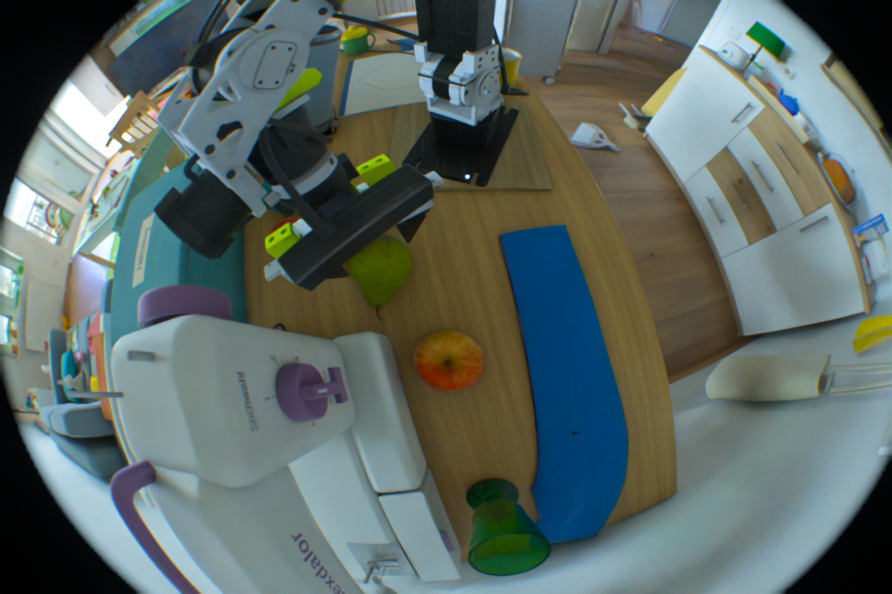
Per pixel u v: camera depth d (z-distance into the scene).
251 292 0.385
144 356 0.084
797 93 0.360
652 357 0.367
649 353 0.368
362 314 0.379
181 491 0.072
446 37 0.208
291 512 0.114
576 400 0.345
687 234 1.235
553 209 0.416
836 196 0.369
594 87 1.500
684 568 0.133
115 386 0.087
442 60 0.252
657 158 1.350
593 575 0.196
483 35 0.199
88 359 0.640
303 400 0.149
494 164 0.410
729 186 0.923
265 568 0.068
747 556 0.082
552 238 0.391
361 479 0.254
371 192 0.204
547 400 0.346
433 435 0.345
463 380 0.298
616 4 1.015
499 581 0.232
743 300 1.026
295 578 0.075
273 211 0.416
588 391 0.347
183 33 0.671
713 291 1.167
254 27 0.062
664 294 1.161
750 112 0.583
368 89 0.481
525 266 0.384
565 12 0.835
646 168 1.325
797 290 0.675
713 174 0.992
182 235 0.129
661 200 1.277
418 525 0.241
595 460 0.324
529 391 0.358
